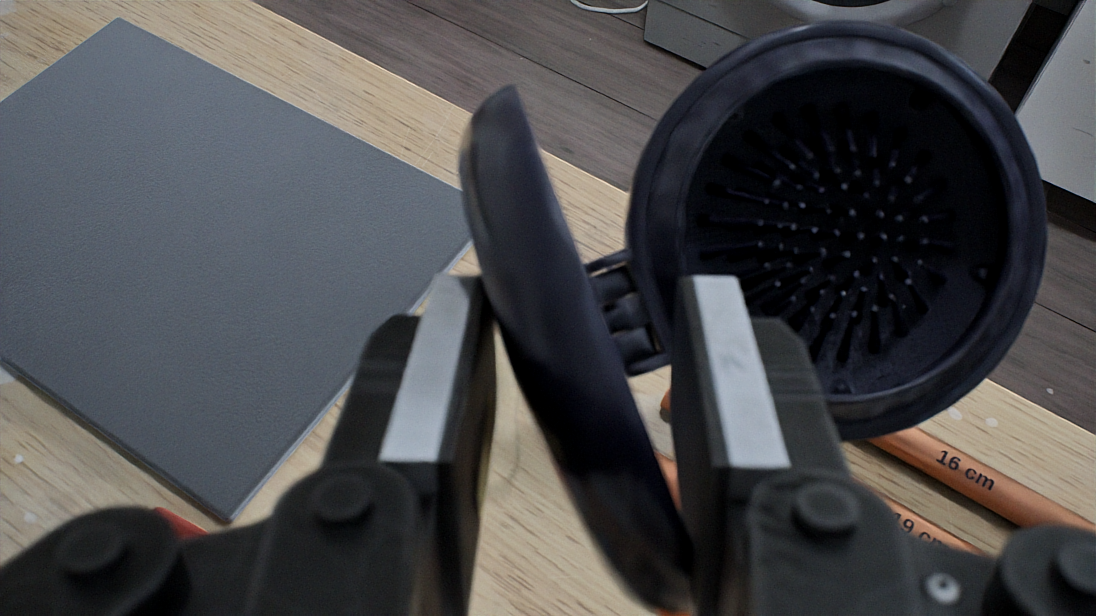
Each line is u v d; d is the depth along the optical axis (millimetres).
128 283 370
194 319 360
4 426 341
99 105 427
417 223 389
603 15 1799
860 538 70
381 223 388
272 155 410
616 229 397
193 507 323
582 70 1708
